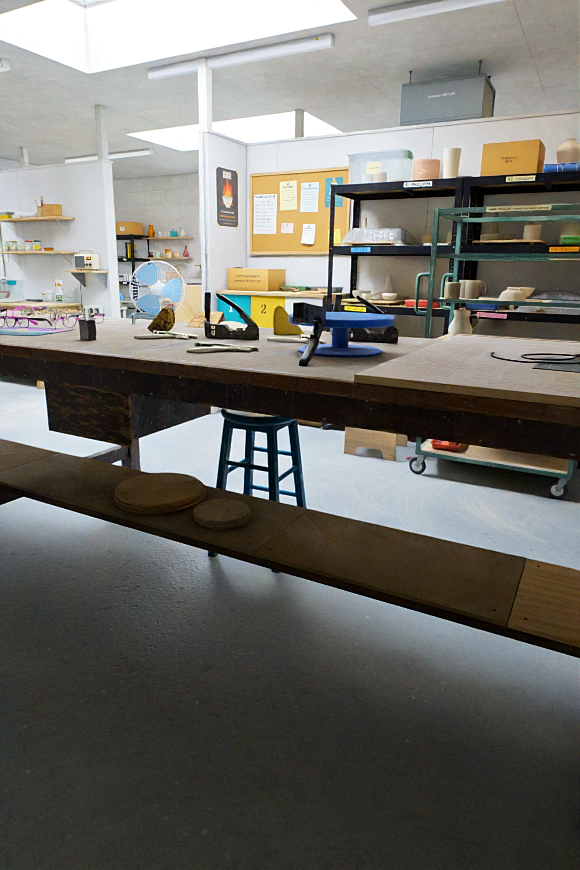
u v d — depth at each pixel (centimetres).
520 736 144.8
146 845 115.7
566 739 144.0
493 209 281.2
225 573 221.5
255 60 386.5
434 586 146.5
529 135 360.6
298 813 123.2
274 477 216.5
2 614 192.7
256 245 469.5
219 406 140.3
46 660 170.4
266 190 454.1
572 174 315.4
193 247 906.8
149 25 401.9
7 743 140.1
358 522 183.6
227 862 112.6
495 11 322.4
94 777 131.2
